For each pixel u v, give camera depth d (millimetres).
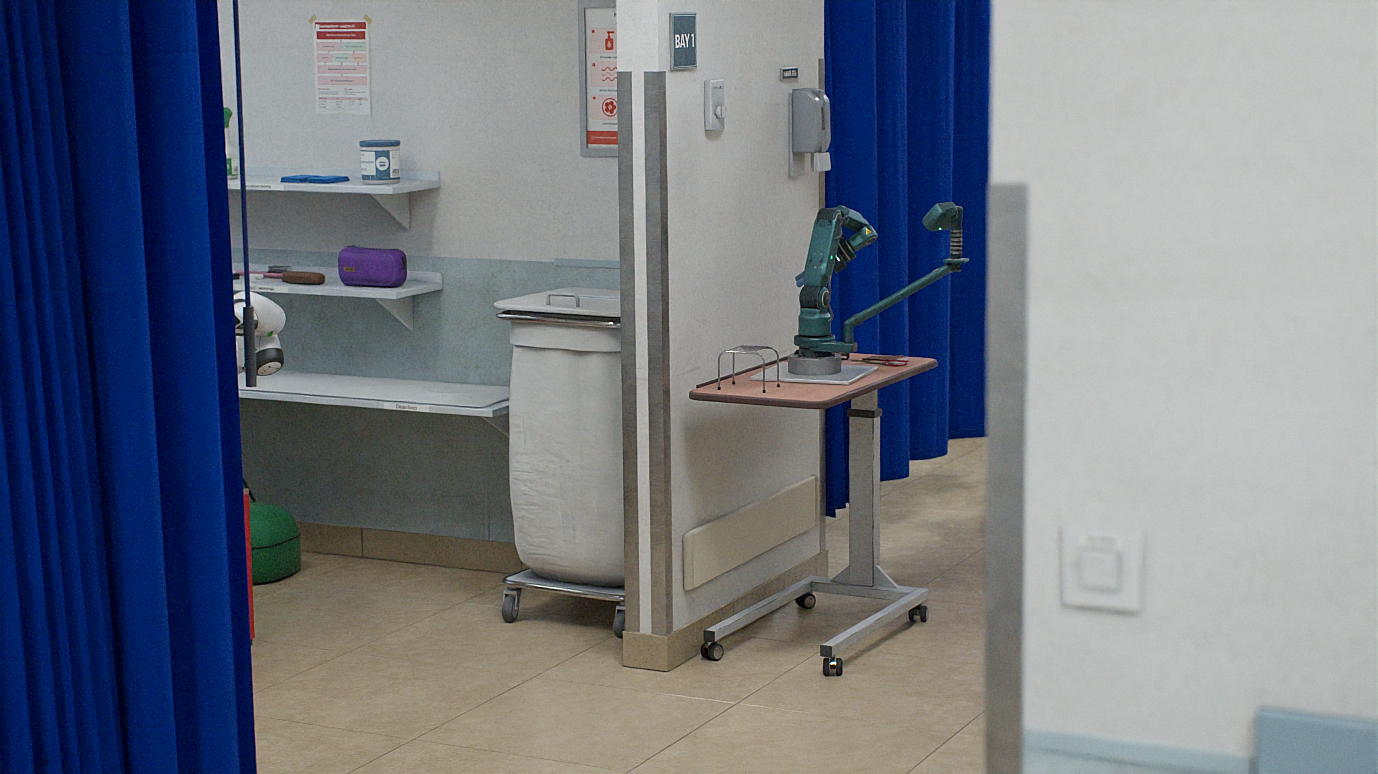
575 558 6897
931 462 9327
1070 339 2566
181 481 4549
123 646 4439
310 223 7769
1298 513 2484
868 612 7099
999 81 2558
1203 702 2560
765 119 6872
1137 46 2487
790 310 7113
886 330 7920
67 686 4267
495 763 5752
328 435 7861
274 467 7978
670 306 6399
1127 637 2587
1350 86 2398
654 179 6302
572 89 7269
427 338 7634
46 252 4259
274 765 5759
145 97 4440
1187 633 2556
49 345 4230
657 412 6401
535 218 7393
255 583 7542
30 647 4224
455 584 7496
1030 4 2531
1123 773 2612
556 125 7312
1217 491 2519
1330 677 2495
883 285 7891
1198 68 2462
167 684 4455
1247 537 2512
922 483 8934
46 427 4205
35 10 4191
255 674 6532
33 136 4227
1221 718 2553
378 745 5901
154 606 4419
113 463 4377
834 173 7416
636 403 6426
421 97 7511
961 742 5868
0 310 4144
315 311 7811
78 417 4306
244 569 4847
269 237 7849
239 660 4880
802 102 6981
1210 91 2460
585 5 7194
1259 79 2436
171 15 4419
